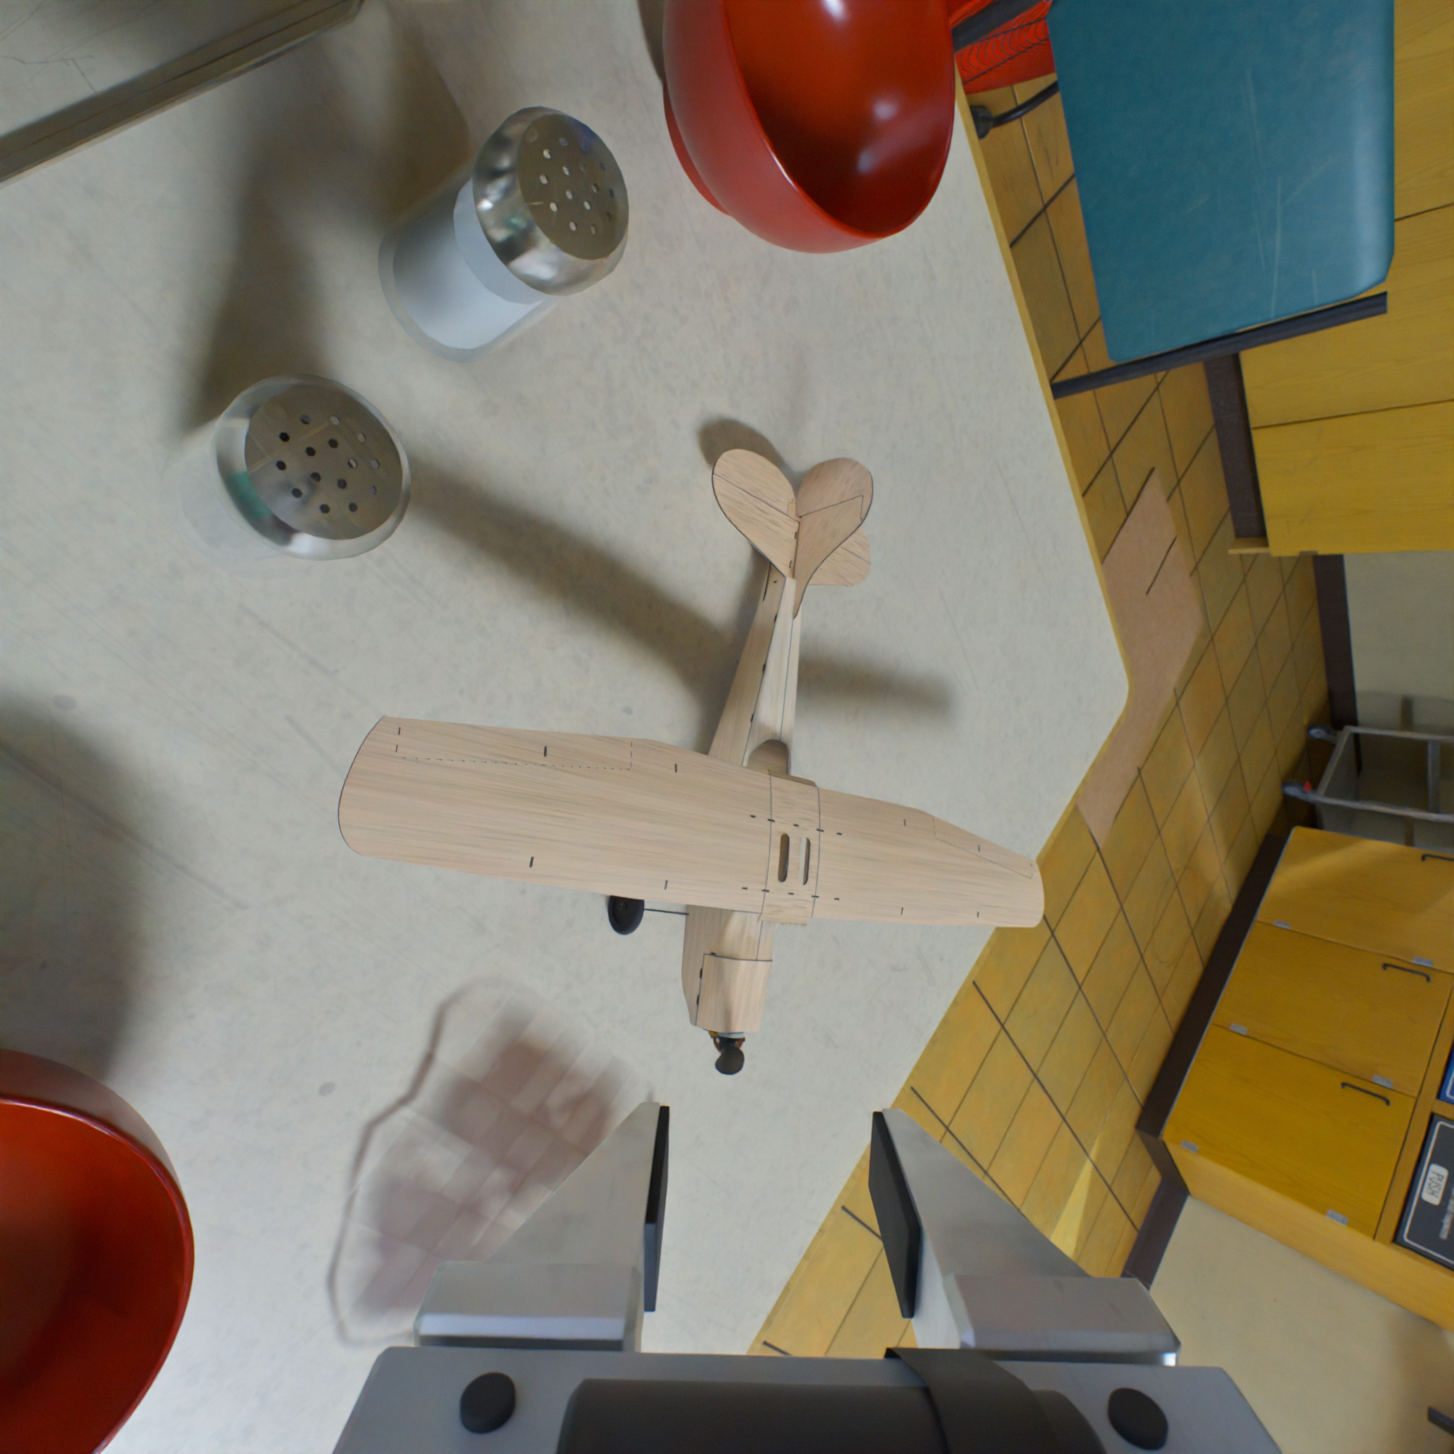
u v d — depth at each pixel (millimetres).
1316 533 2422
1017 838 554
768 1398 80
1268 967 2951
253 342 230
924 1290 126
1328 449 2226
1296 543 2483
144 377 216
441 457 269
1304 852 3167
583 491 304
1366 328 1969
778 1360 96
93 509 213
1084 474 1992
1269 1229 2814
